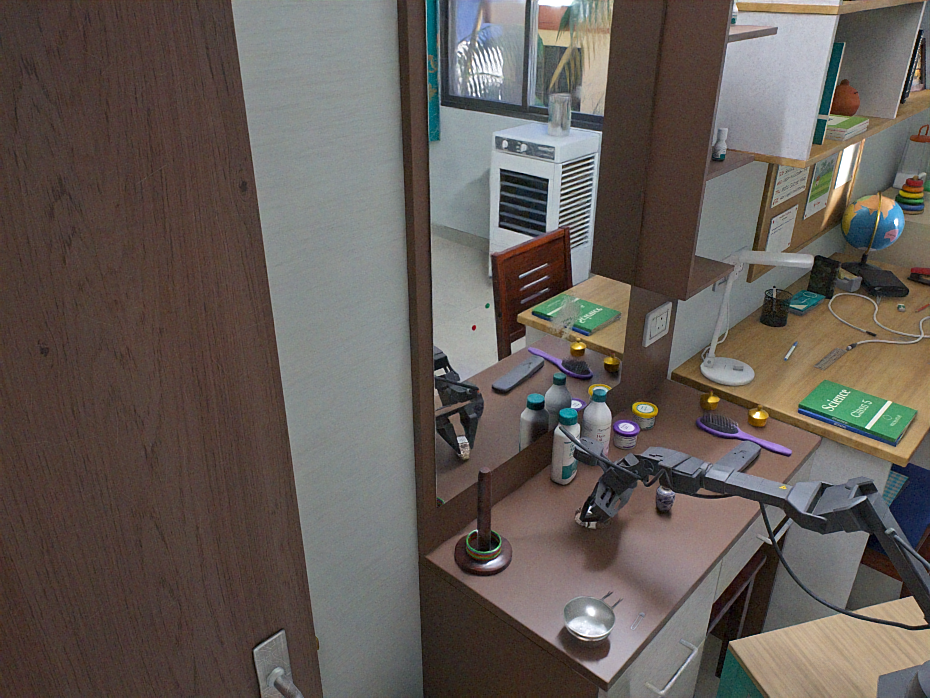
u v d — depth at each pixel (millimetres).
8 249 530
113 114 550
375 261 1106
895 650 1313
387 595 1403
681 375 2047
